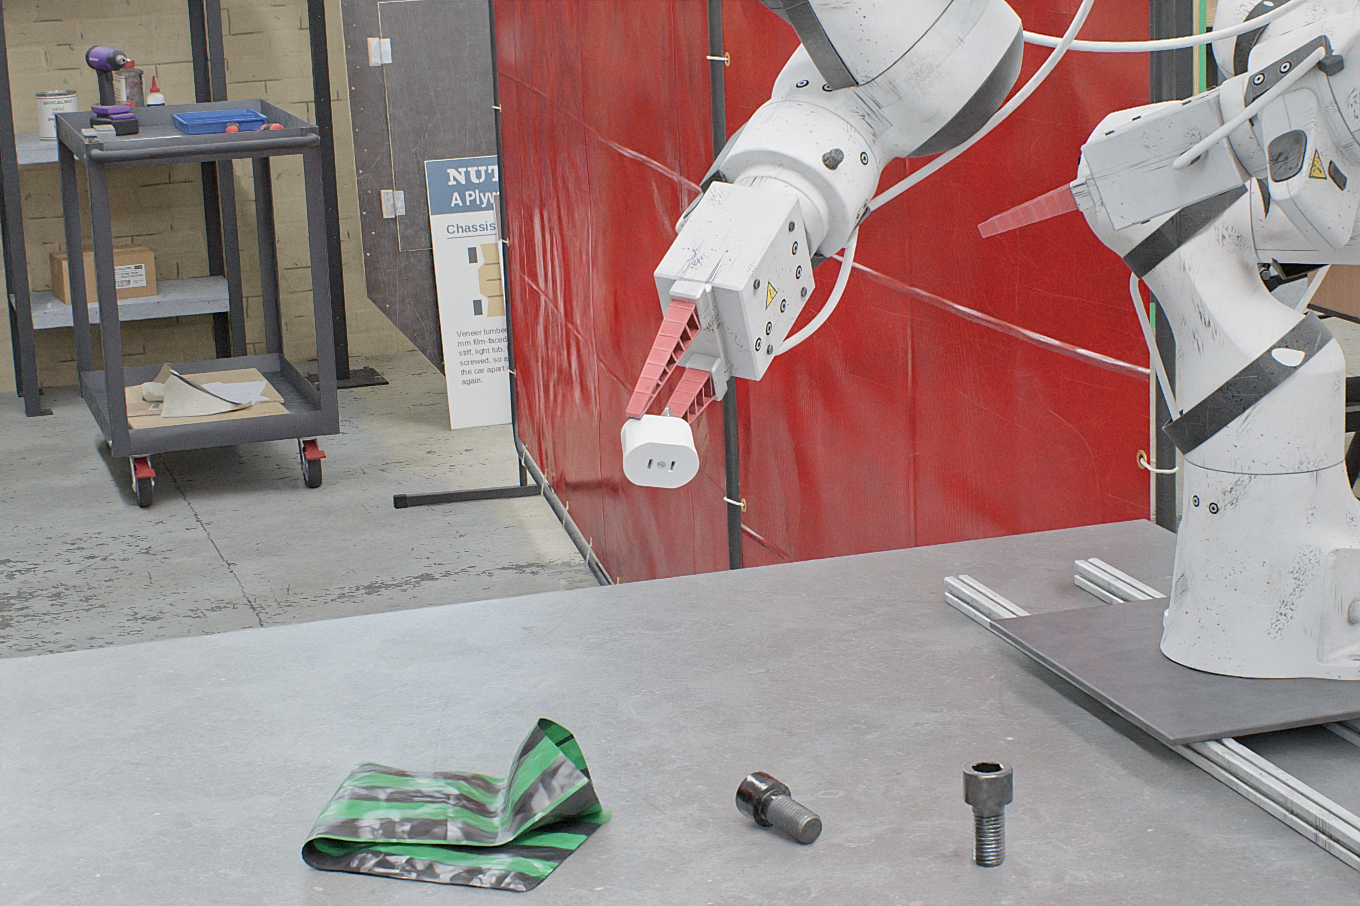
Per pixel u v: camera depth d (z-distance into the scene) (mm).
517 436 6230
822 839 1690
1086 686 1885
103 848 1725
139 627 5300
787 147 1609
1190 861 1629
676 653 2080
